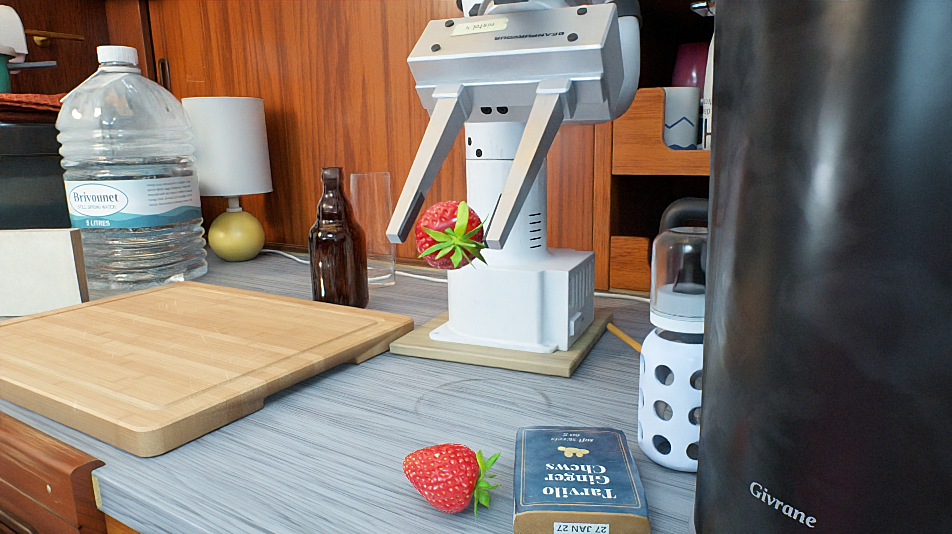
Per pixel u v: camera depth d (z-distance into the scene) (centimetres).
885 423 19.1
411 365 57.7
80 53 132.0
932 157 17.6
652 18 89.3
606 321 66.5
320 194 110.4
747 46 23.7
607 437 38.5
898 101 18.0
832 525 20.5
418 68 39.2
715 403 25.6
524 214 58.9
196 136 102.5
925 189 17.8
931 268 17.9
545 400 49.4
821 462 20.6
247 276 98.2
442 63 38.3
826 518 20.7
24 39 112.3
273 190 119.3
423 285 89.4
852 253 19.3
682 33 100.6
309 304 71.7
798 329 20.9
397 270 100.1
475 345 59.4
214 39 120.5
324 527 33.8
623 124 78.1
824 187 19.8
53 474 40.6
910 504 19.0
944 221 17.6
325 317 66.2
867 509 19.8
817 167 20.0
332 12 101.3
